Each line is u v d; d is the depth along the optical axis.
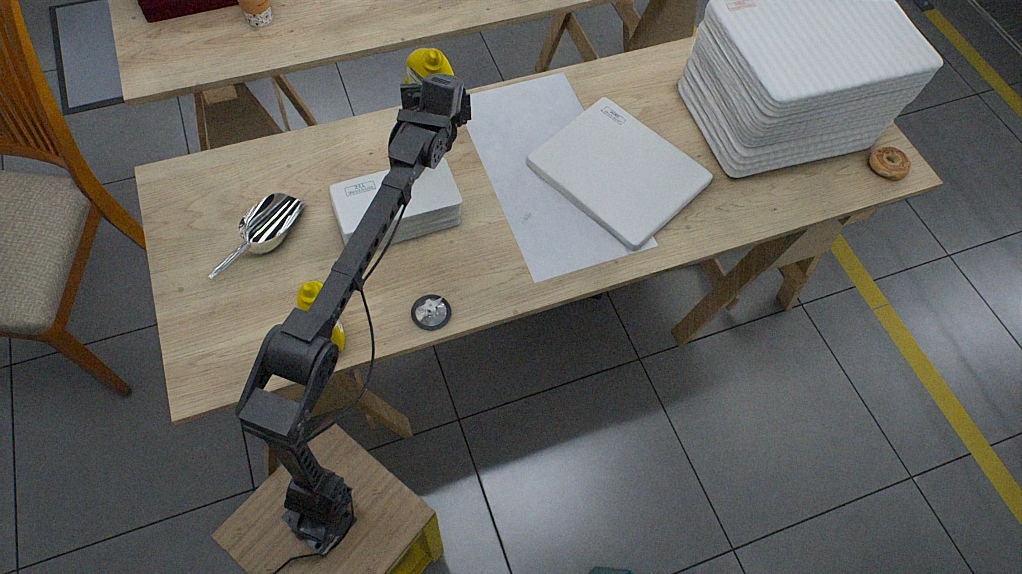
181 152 2.443
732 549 1.891
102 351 2.075
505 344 2.149
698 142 1.585
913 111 2.710
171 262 1.368
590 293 1.388
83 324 2.113
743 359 2.164
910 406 2.116
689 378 2.124
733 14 1.417
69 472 1.903
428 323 1.328
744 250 2.360
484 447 1.990
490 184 1.499
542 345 2.153
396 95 2.622
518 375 2.101
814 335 2.217
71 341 1.723
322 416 2.011
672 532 1.902
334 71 2.665
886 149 1.565
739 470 1.995
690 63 1.572
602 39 2.821
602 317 2.211
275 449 0.951
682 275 2.300
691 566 1.865
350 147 1.529
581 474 1.966
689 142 1.583
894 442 2.059
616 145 1.533
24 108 1.626
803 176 1.551
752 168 1.512
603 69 1.682
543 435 2.015
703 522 1.919
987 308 2.296
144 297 2.166
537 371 2.111
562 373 2.112
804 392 2.121
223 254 1.383
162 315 1.313
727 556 1.880
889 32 1.412
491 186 1.496
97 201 1.838
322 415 2.012
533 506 1.917
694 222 1.477
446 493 1.923
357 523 1.313
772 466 2.005
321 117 2.551
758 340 2.198
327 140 1.535
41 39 2.667
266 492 1.332
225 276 1.359
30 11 2.734
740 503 1.950
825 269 2.339
